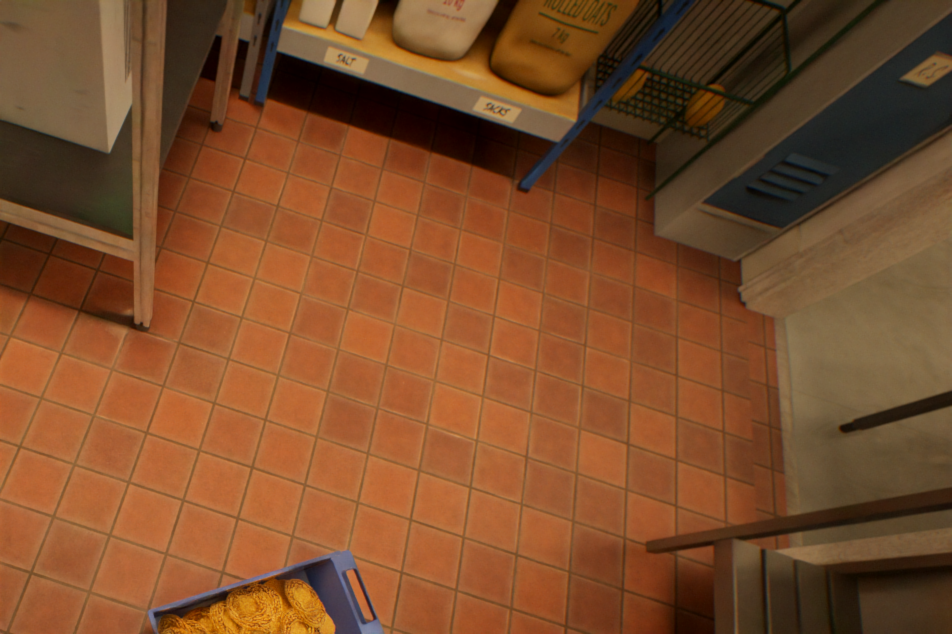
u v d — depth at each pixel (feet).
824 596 2.530
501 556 2.938
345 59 3.337
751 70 3.384
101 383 3.020
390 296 3.394
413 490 3.006
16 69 2.251
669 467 3.211
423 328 3.344
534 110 3.279
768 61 3.277
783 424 3.381
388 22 3.366
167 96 2.666
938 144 2.857
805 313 3.687
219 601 2.516
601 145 3.996
